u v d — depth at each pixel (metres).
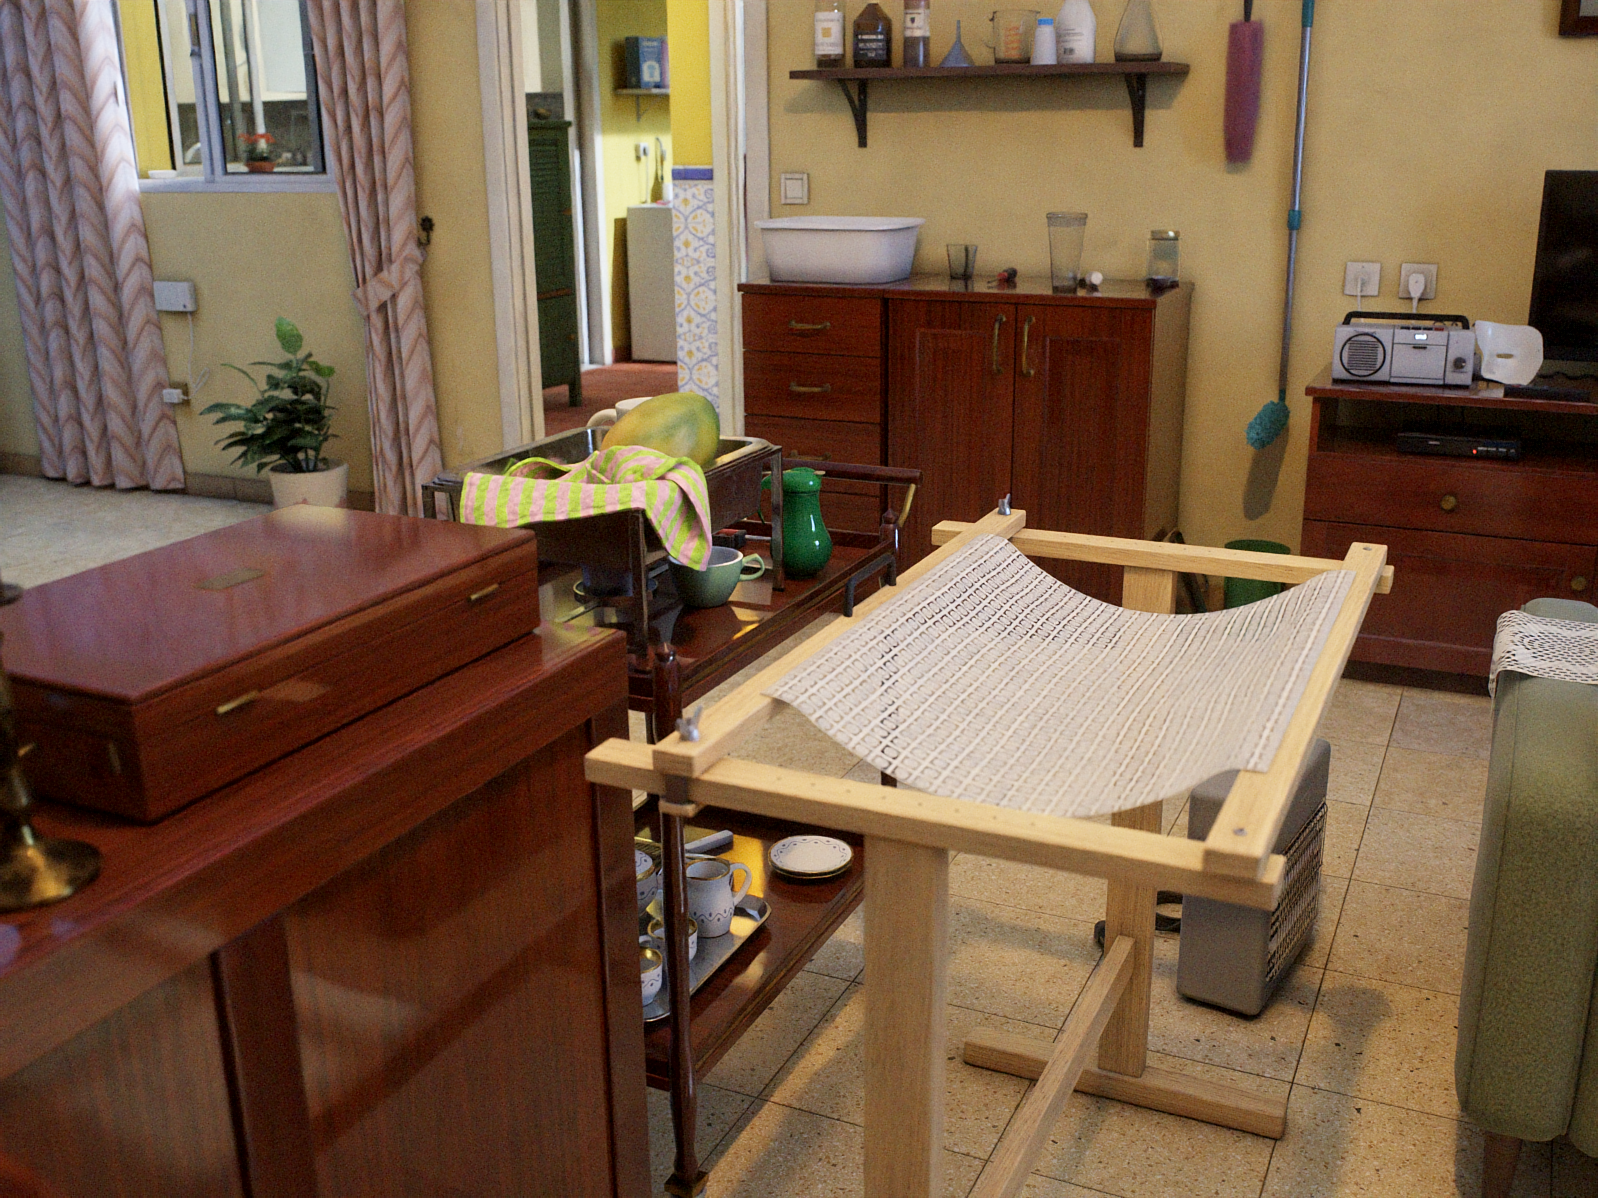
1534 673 1.969
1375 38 3.646
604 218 8.420
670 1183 1.814
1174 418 3.959
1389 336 3.488
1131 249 4.023
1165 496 3.966
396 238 4.850
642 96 8.644
